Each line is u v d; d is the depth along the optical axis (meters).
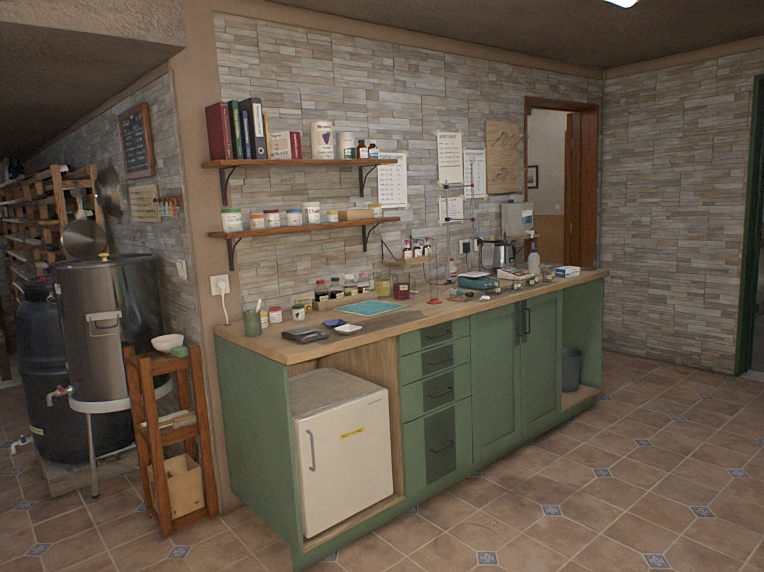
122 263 2.322
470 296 2.500
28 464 3.036
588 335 3.365
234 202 2.338
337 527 2.106
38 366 2.642
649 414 3.249
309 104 2.525
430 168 3.081
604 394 3.587
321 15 2.522
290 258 2.544
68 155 3.926
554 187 6.387
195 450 2.628
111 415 2.798
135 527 2.389
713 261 3.789
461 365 2.433
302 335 2.011
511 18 2.759
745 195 3.579
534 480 2.595
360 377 2.407
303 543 2.021
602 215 4.371
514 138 3.519
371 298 2.678
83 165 3.592
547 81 3.721
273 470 2.046
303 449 1.960
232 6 2.244
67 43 1.845
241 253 2.383
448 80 3.099
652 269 4.128
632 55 3.739
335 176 2.665
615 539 2.139
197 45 2.162
